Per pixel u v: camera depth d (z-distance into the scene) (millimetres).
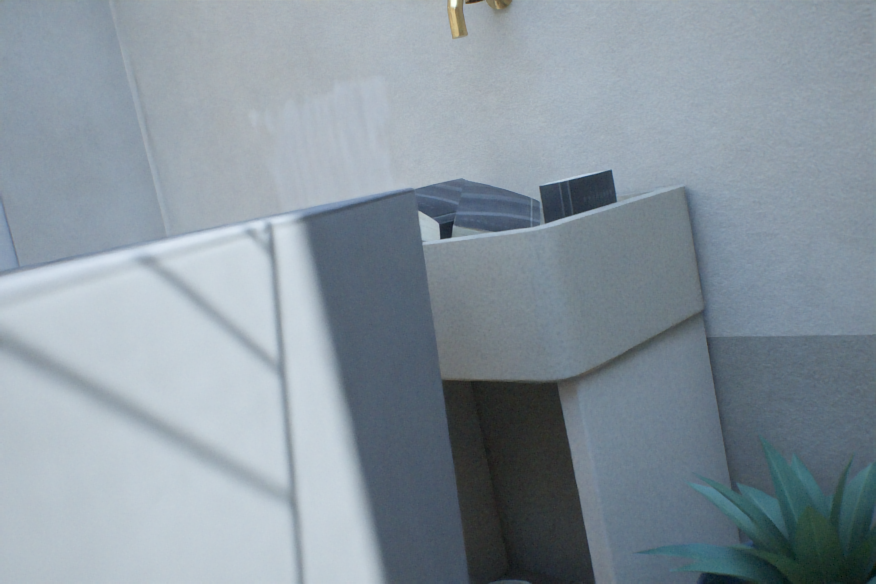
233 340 395
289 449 437
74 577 255
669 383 1081
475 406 1484
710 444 1146
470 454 1469
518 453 1459
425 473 719
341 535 490
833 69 977
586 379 958
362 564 517
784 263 1068
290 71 1634
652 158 1158
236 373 391
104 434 283
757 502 1000
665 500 1060
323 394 503
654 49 1119
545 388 1384
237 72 1749
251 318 420
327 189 1641
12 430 241
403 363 713
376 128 1510
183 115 1924
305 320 496
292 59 1621
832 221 1017
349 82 1529
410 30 1401
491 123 1332
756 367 1127
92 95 1988
